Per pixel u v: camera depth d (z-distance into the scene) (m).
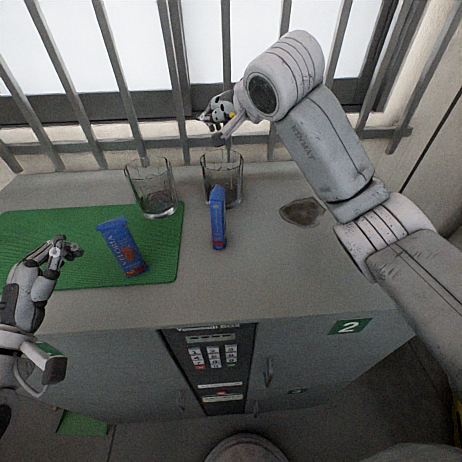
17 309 0.225
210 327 0.377
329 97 0.228
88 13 0.457
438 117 0.611
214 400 0.785
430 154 0.686
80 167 0.644
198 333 0.393
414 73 0.536
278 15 0.505
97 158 0.564
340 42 0.437
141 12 0.460
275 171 0.616
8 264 0.413
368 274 0.249
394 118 0.605
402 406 1.085
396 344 0.500
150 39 0.490
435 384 1.142
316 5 0.498
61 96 0.543
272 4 0.492
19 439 1.029
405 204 0.235
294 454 0.980
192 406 0.815
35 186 0.588
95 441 1.019
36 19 0.389
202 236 0.458
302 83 0.214
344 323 0.395
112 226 0.312
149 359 0.453
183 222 0.487
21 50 0.489
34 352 0.212
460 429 0.950
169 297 0.368
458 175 0.746
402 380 1.156
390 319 0.401
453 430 1.023
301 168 0.270
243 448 0.882
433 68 0.477
